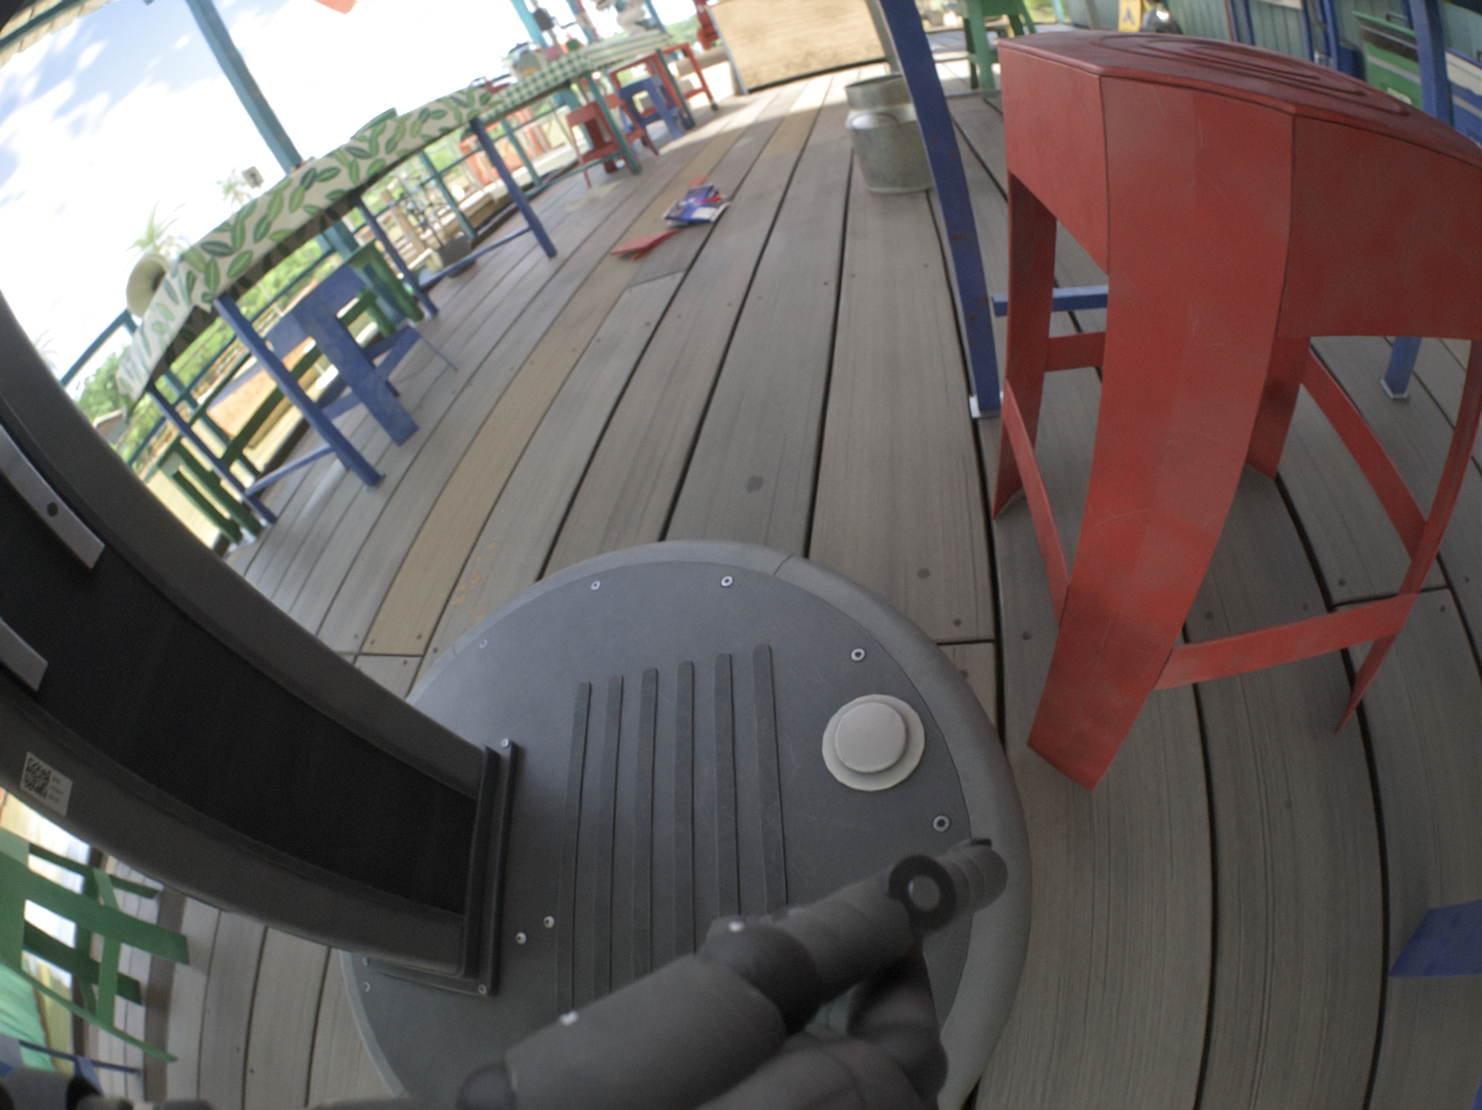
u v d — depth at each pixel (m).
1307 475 0.465
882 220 1.132
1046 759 0.426
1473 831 0.188
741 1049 0.063
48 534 0.096
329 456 1.536
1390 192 0.082
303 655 0.215
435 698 0.387
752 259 1.195
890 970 0.097
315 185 0.904
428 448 1.204
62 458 0.102
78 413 0.109
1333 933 0.234
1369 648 0.342
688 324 1.084
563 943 0.250
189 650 0.156
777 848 0.252
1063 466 0.595
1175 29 1.841
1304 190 0.099
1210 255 0.142
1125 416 0.217
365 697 0.245
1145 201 0.150
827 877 0.237
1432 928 0.162
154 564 0.146
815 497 0.708
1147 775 0.388
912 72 0.377
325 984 0.481
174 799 0.130
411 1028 0.234
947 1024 0.181
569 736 0.329
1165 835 0.354
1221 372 0.166
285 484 1.613
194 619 0.161
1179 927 0.307
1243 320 0.147
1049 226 0.344
